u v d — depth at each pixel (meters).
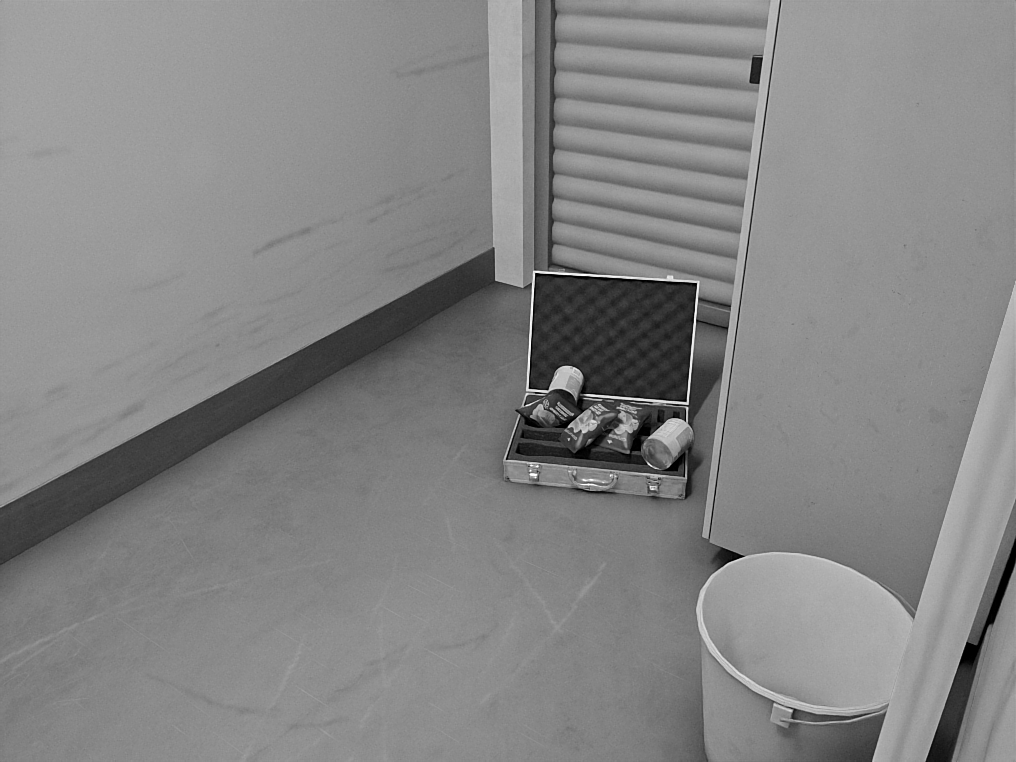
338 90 2.125
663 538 1.763
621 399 2.244
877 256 1.233
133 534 1.795
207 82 1.817
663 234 2.602
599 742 1.345
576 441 1.914
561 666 1.476
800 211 1.269
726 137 2.369
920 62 1.103
